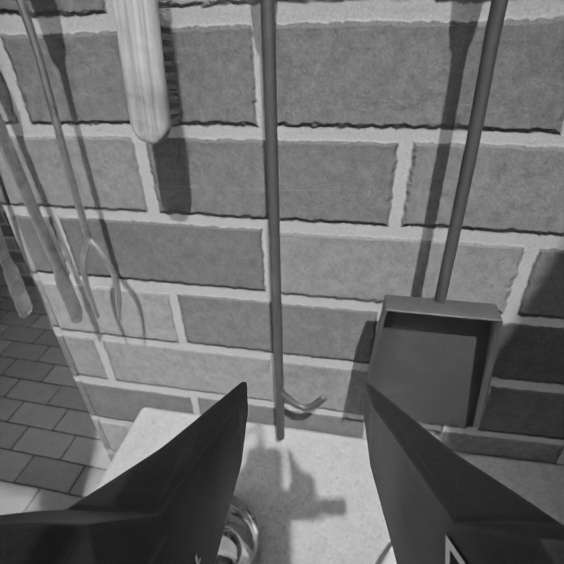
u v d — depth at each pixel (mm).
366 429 116
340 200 362
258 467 495
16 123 381
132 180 391
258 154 354
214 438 90
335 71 308
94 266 458
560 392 430
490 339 358
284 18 295
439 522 69
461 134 315
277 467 494
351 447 514
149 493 71
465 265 373
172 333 492
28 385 1817
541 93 289
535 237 347
